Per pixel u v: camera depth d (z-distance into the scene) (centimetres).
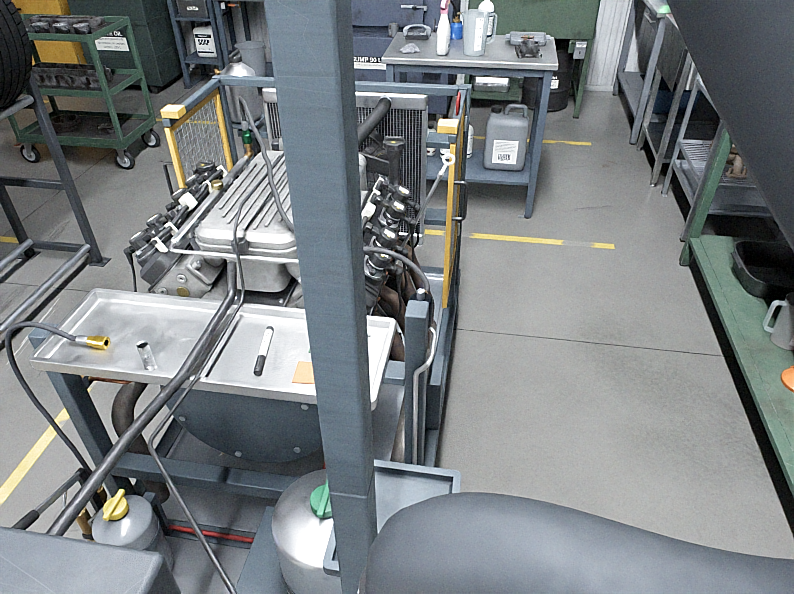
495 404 238.3
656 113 428.7
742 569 32.2
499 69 304.4
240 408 140.9
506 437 225.2
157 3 508.4
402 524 39.5
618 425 229.0
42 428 231.6
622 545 34.2
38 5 515.3
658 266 312.4
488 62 300.6
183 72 537.6
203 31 524.8
